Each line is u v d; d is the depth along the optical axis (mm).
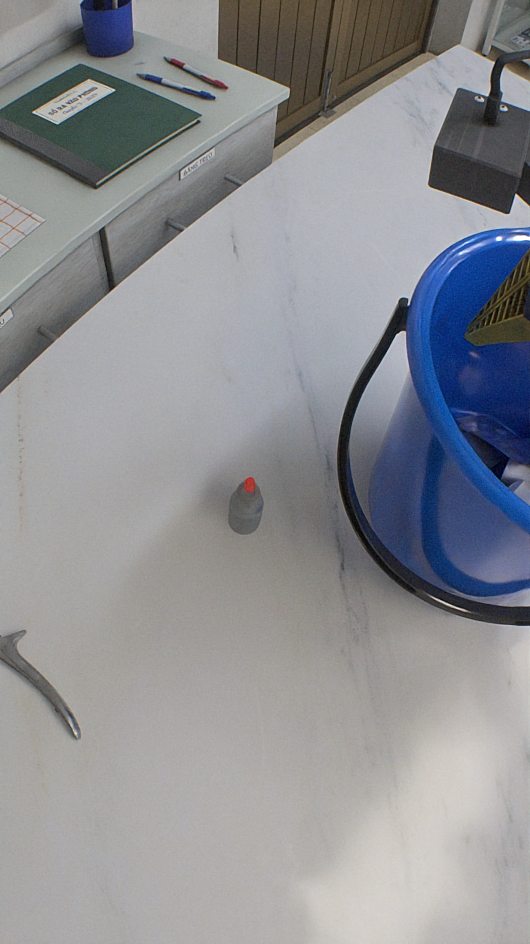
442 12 2072
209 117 813
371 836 556
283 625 620
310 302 739
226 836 556
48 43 852
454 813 562
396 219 791
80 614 620
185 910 531
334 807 565
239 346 717
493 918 524
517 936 516
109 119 794
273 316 732
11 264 718
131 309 732
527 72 2323
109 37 831
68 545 641
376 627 620
